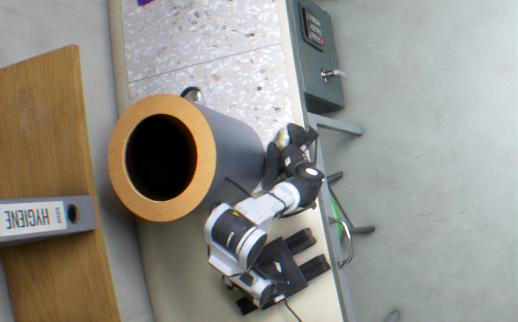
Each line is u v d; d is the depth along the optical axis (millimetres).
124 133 1107
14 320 920
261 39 1422
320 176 1230
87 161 940
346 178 2149
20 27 1073
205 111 1144
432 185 2149
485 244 2141
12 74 938
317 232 1406
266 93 1417
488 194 2148
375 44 2168
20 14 1075
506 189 2149
